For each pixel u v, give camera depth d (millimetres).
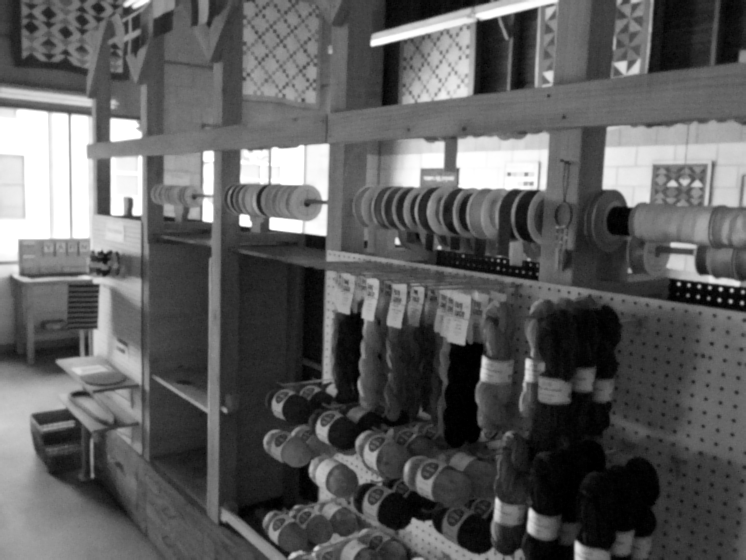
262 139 2349
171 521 3245
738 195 6086
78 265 7373
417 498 1593
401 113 1769
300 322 3013
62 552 3359
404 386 1748
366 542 1895
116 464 3883
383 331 1702
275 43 8658
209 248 3578
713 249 1346
